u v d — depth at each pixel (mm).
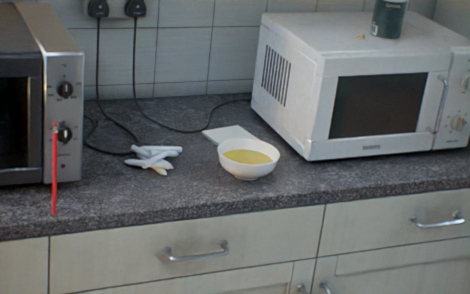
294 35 1868
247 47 2186
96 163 1759
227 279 1759
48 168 1600
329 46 1817
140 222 1607
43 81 1524
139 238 1622
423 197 1883
